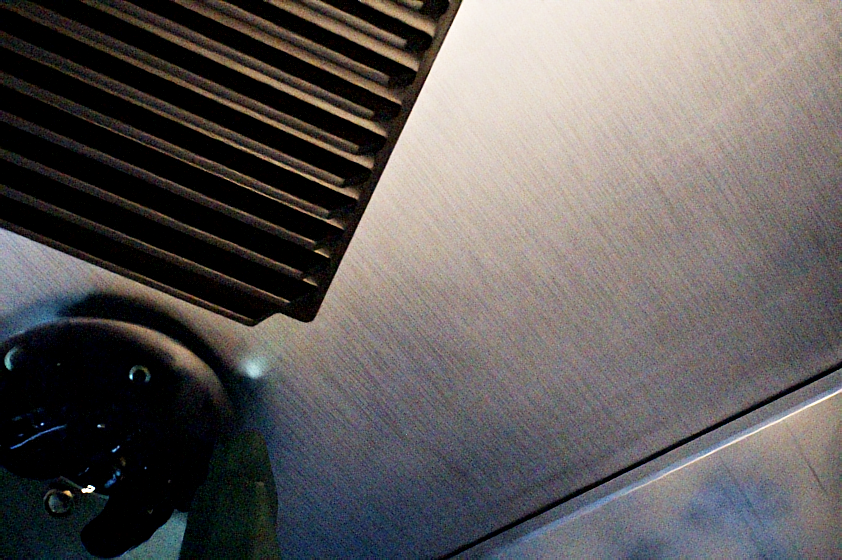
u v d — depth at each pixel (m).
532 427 0.282
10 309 0.268
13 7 0.195
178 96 0.197
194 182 0.204
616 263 0.258
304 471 0.291
